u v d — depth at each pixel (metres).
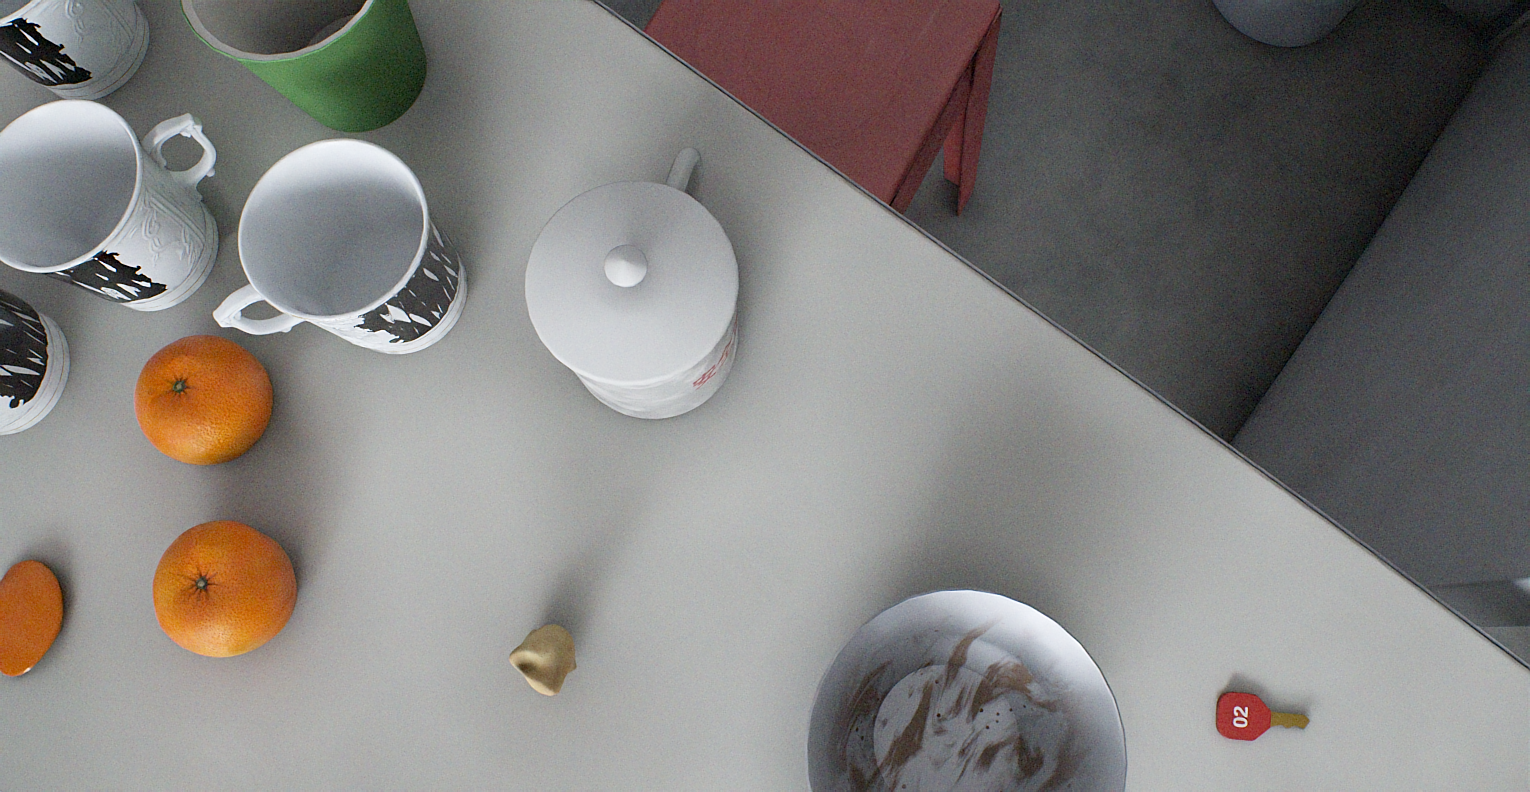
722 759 0.502
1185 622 0.518
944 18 0.912
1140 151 1.372
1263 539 0.527
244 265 0.461
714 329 0.449
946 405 0.541
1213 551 0.525
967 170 1.215
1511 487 0.612
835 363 0.545
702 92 0.579
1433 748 0.504
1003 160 1.368
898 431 0.538
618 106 0.577
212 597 0.474
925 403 0.541
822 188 0.567
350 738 0.503
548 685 0.462
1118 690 0.510
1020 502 0.530
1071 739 0.476
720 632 0.515
